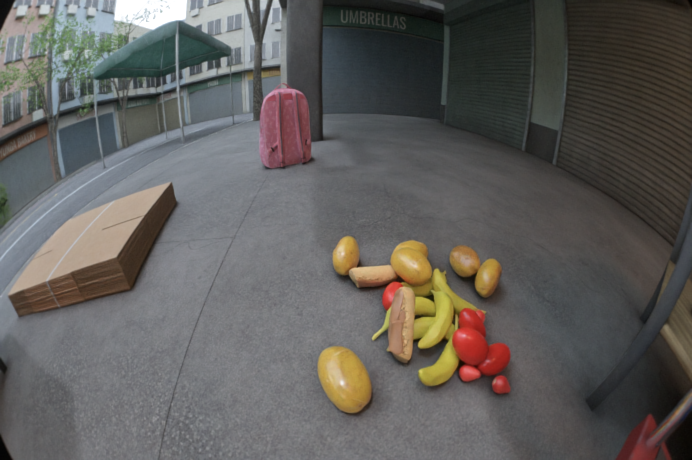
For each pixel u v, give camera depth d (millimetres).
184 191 1088
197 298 460
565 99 2037
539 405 246
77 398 144
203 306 445
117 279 405
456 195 1037
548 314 411
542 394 261
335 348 332
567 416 205
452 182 1205
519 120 3132
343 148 1873
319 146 1955
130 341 316
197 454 195
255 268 569
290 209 866
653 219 902
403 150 1887
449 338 381
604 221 911
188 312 421
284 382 327
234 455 213
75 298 324
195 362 326
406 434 259
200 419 243
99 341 279
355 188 1061
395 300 371
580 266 552
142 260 537
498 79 3406
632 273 464
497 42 3109
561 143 2325
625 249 623
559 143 2350
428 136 2876
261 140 1284
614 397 174
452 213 866
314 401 304
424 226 771
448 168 1466
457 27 4183
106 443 125
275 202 923
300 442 247
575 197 1257
